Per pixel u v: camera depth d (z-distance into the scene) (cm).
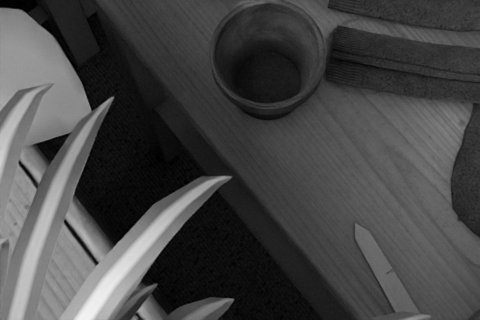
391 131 85.2
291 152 85.1
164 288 157.2
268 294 156.5
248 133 85.6
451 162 84.5
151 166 161.8
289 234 83.6
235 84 86.0
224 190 133.8
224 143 85.5
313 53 81.2
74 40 156.9
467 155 83.6
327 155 84.9
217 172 134.4
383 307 81.9
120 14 88.5
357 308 81.9
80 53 162.0
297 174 84.7
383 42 85.2
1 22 44.9
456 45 85.7
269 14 81.7
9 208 53.4
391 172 84.4
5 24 45.0
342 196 84.1
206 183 38.4
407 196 83.9
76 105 47.4
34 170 53.9
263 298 156.4
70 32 153.8
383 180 84.3
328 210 83.9
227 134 85.6
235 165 85.0
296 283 130.7
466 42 86.8
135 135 163.1
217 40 80.0
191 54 87.4
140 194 160.8
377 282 82.4
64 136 163.4
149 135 152.6
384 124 85.4
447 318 81.5
